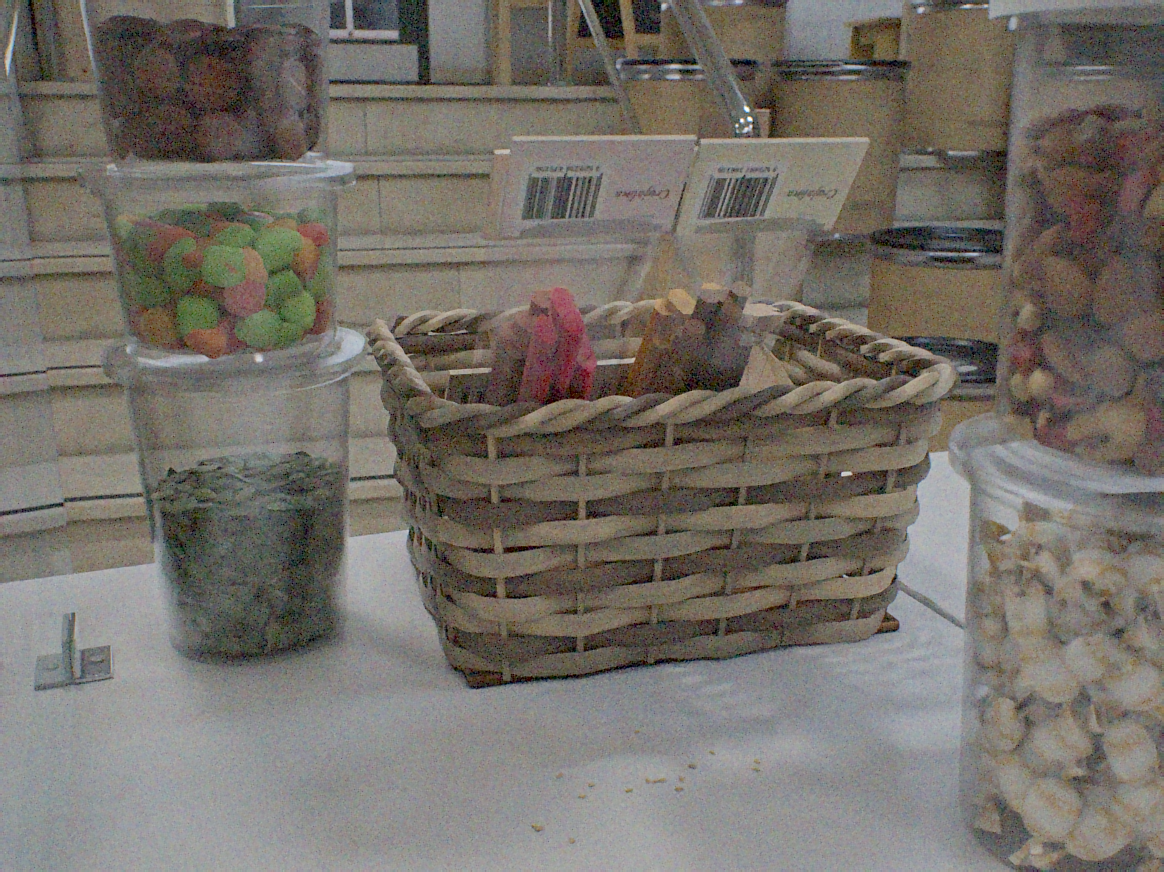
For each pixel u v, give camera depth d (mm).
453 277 2745
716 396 487
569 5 5355
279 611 534
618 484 492
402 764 459
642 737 479
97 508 2102
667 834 417
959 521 718
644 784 447
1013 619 382
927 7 3189
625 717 494
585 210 419
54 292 2545
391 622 579
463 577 502
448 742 474
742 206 434
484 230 444
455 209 2989
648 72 2698
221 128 470
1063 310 348
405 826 421
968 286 2341
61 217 2774
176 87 462
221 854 406
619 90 2689
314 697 509
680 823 423
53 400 2330
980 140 3194
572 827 421
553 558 498
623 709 500
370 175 2916
